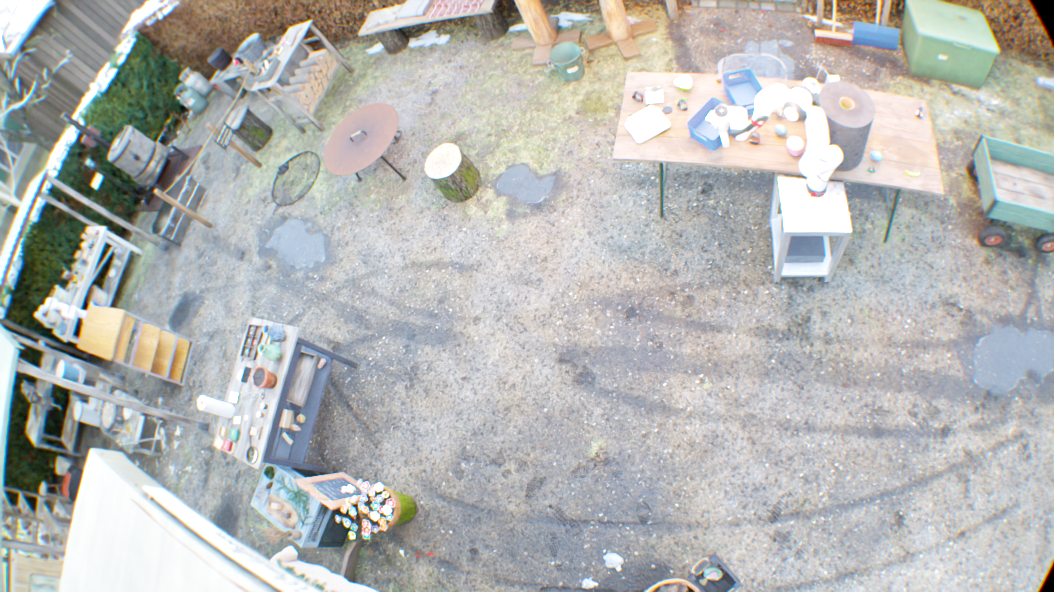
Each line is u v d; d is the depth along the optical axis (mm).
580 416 3301
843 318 2857
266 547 3803
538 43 4498
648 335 3319
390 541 3452
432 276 4088
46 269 5292
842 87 2156
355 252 4483
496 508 3280
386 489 3237
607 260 3602
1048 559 1635
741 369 3020
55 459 5724
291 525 3217
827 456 2631
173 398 4851
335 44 5957
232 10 5488
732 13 3953
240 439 3290
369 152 4206
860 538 2368
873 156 2327
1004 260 2436
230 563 1363
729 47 3839
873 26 3117
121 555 1543
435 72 4975
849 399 2686
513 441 3403
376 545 3477
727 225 3361
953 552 2047
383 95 5145
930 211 2789
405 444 3677
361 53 5631
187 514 1553
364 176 4786
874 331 2746
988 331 2379
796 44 3613
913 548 2189
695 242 3408
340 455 3842
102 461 1772
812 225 2441
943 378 2449
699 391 3076
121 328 4116
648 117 2895
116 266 5987
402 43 5266
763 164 2611
